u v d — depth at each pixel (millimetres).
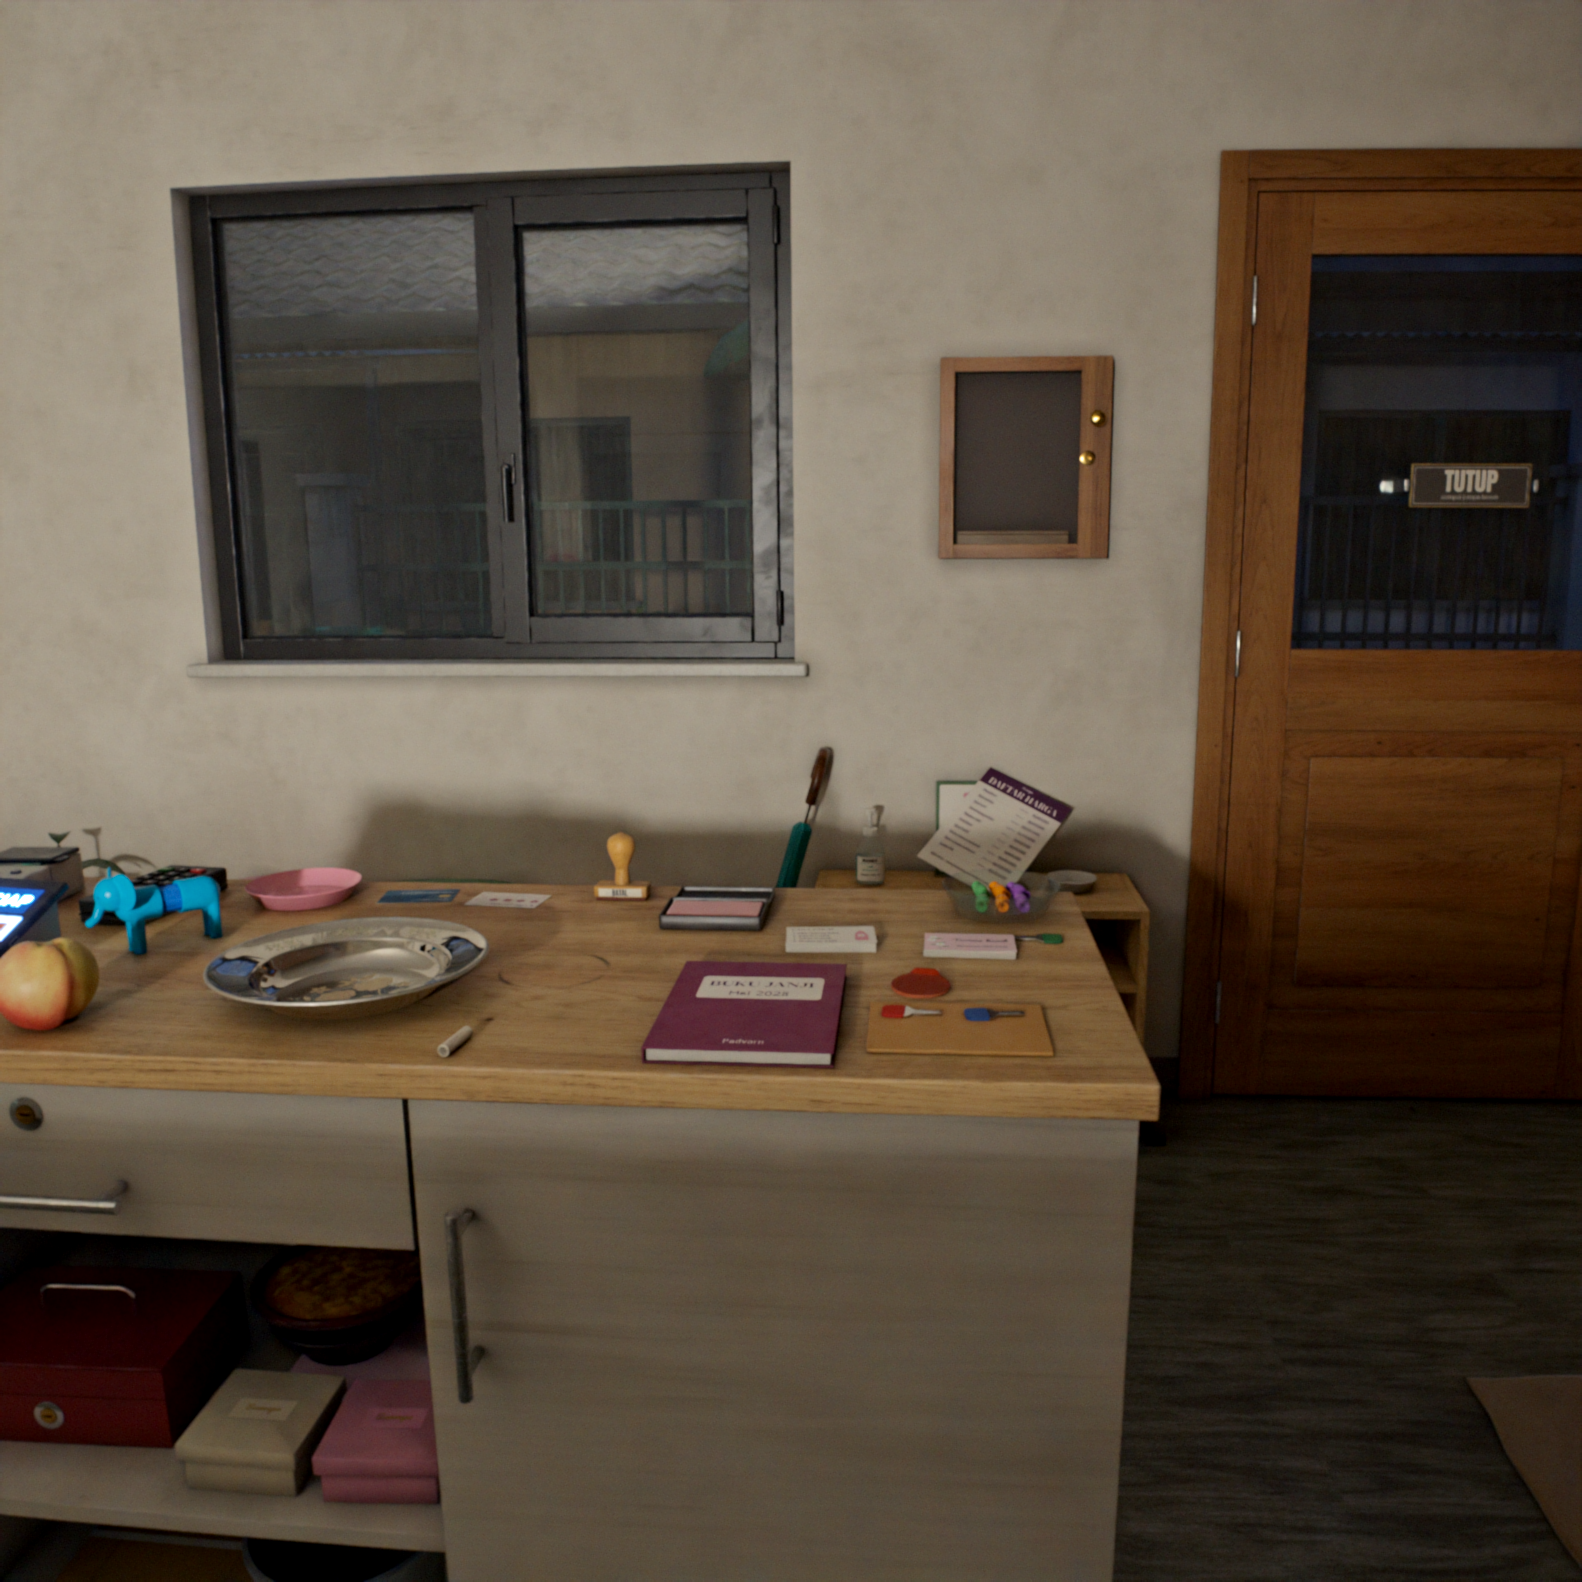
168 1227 1091
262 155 2822
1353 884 2944
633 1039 1077
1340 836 2926
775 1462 1087
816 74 2701
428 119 2780
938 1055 1039
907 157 2719
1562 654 2805
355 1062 1030
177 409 2946
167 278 2890
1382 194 2657
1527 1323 2151
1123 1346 1040
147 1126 1073
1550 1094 2997
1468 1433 1886
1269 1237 2443
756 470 2922
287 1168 1070
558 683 2998
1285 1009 3017
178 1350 1290
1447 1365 2047
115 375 2942
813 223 2760
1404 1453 1848
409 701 3035
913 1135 1019
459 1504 1121
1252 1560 1657
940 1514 1084
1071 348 2767
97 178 2859
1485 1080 3003
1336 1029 3008
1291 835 2941
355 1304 1390
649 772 3021
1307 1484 1792
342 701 3048
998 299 2760
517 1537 1123
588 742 3019
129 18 2787
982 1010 1118
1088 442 2742
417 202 2888
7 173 2873
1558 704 2826
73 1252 1632
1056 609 2875
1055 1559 1084
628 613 3043
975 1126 1014
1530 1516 1716
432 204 2886
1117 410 2784
